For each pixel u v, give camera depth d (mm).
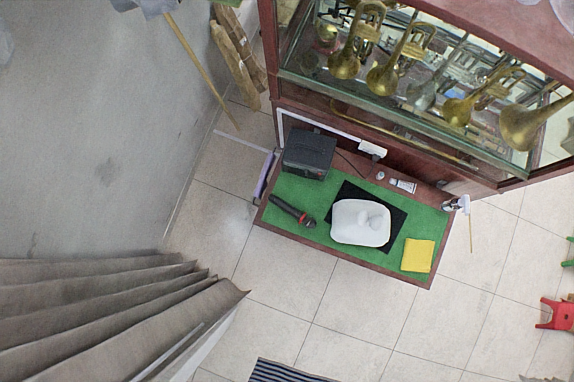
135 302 1373
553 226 2687
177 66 1797
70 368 572
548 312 2585
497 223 2695
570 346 2533
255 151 2774
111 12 1114
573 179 2743
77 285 1049
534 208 2709
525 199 2720
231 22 2007
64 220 1306
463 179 1749
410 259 1848
